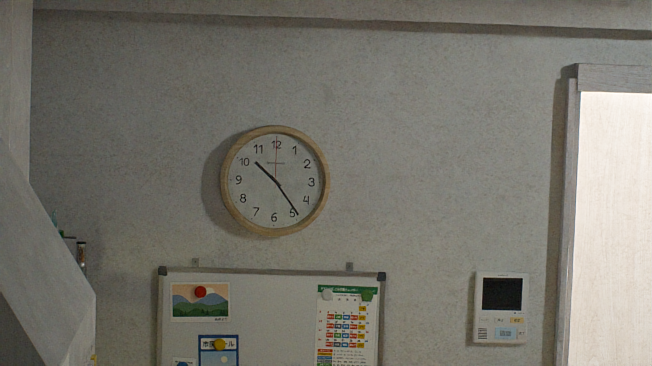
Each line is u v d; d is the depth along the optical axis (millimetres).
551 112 4304
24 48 3132
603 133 5530
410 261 4306
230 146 4253
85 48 4209
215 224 4264
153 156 4241
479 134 4295
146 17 4215
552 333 4346
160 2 4016
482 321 4303
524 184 4313
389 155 4283
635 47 4308
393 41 4263
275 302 4278
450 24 4270
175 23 4221
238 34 4234
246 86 4245
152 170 4243
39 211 2632
